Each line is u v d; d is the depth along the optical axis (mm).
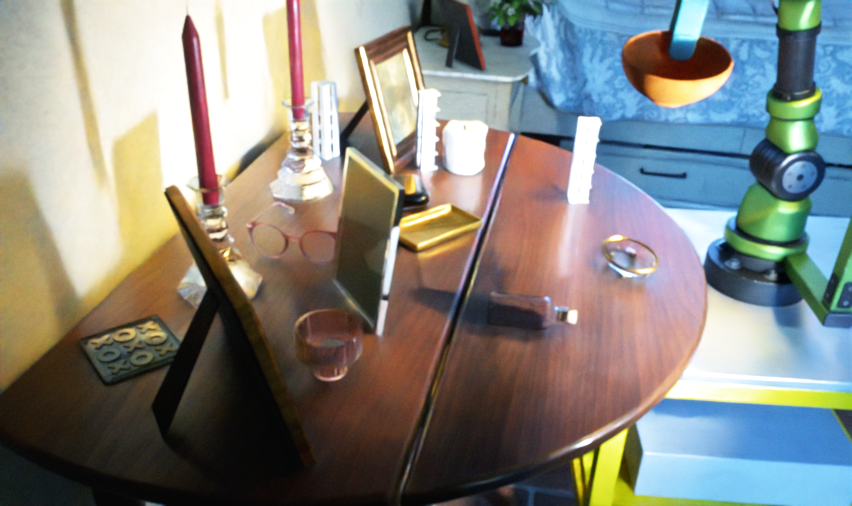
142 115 1032
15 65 789
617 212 1178
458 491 685
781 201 1203
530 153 1381
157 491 670
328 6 1701
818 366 1116
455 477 690
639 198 1225
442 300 946
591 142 1183
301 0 1538
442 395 789
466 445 726
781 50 1108
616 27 2484
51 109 852
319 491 671
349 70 1918
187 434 729
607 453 1180
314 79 1676
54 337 911
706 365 1111
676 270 1027
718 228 1497
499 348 862
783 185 1186
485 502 1594
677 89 818
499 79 2044
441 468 699
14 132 800
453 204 1157
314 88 1281
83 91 902
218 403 769
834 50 2312
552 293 968
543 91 2611
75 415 748
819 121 2402
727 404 1397
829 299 1078
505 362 840
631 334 894
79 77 892
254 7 1328
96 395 775
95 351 833
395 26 2313
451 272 1006
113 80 957
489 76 2048
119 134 985
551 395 794
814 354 1141
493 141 1428
